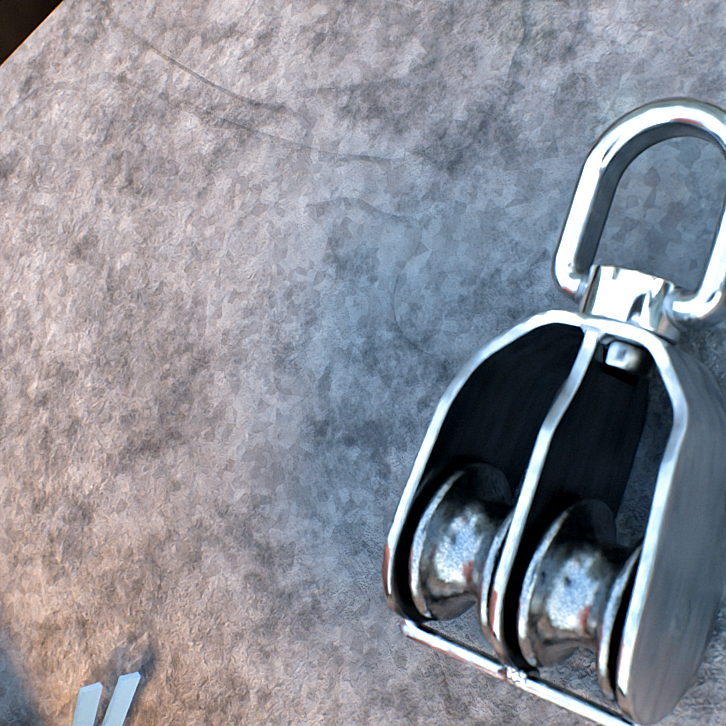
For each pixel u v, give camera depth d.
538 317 0.163
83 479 0.244
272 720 0.203
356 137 0.220
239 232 0.232
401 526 0.163
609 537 0.160
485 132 0.203
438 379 0.198
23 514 0.253
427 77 0.213
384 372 0.205
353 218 0.216
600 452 0.165
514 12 0.205
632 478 0.175
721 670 0.161
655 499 0.143
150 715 0.220
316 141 0.225
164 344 0.238
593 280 0.162
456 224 0.203
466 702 0.183
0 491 0.259
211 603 0.217
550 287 0.189
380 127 0.217
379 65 0.220
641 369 0.160
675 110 0.163
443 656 0.187
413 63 0.215
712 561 0.158
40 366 0.259
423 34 0.216
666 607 0.147
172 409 0.233
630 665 0.141
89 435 0.246
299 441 0.213
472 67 0.208
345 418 0.208
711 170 0.178
